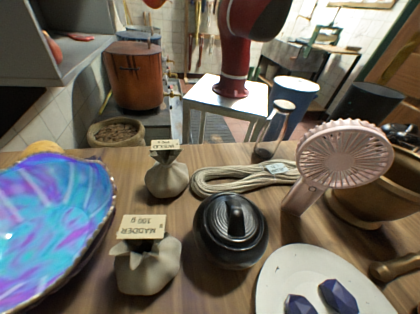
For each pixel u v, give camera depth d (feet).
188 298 0.771
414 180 1.028
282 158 1.574
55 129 2.694
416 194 0.786
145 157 1.413
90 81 4.041
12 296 0.649
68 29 2.643
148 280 0.657
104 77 4.979
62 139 2.856
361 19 6.673
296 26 9.940
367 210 0.992
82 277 0.790
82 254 0.599
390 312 0.751
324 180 0.872
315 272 0.877
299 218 1.127
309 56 7.920
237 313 0.749
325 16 8.138
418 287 0.892
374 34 6.290
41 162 0.943
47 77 1.278
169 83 8.714
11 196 0.896
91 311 0.710
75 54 1.805
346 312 0.720
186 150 1.528
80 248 0.828
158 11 8.581
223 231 0.723
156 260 0.683
